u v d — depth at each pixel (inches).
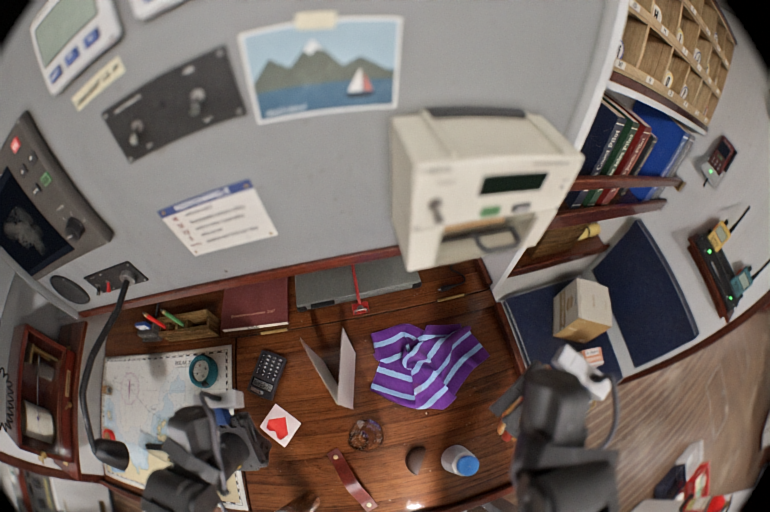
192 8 4.33
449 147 8.15
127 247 11.81
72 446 8.77
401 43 7.37
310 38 6.66
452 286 26.02
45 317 13.22
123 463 7.96
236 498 15.67
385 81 8.60
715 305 13.69
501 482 16.11
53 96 3.26
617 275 32.10
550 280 41.59
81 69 3.34
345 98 8.93
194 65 6.01
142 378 21.32
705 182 13.32
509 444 17.90
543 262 33.40
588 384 9.31
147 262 13.39
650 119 16.47
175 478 7.03
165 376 21.72
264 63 7.00
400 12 6.33
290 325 24.96
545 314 37.38
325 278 26.22
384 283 25.63
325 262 17.09
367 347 23.58
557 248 34.39
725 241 11.12
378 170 12.26
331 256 17.20
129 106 5.98
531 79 8.80
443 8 6.25
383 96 9.13
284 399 21.12
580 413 6.51
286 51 6.85
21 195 4.44
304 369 22.62
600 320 28.42
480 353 22.58
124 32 3.62
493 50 7.71
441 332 23.93
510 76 8.72
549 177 9.31
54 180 5.59
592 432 39.30
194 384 20.56
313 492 16.61
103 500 22.76
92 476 11.30
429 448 18.51
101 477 12.65
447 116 9.66
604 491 4.22
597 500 4.10
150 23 3.97
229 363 22.85
